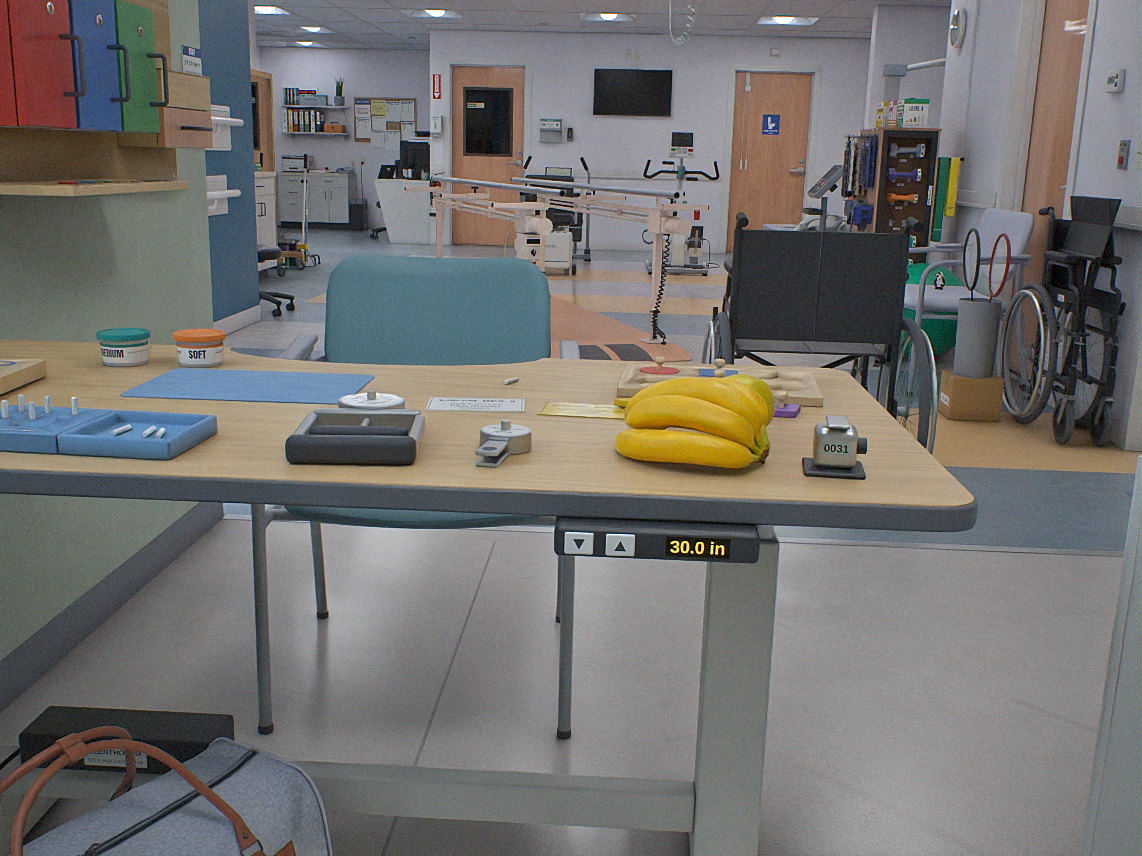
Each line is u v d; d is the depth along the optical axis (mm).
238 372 1643
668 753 2107
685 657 2516
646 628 2666
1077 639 2667
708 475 1175
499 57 13203
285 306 8000
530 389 1586
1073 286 4470
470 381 1631
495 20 12165
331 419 1307
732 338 3623
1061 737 2204
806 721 2241
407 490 1116
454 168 13609
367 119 16050
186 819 1343
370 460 1175
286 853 1372
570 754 2094
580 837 1839
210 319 3233
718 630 1501
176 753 1571
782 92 13200
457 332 2454
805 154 13347
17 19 1905
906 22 10235
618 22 12056
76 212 2427
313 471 1152
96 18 2170
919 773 2060
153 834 1311
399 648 2524
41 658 2341
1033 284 4811
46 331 2319
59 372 1619
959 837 1866
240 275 6935
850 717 2262
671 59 13103
